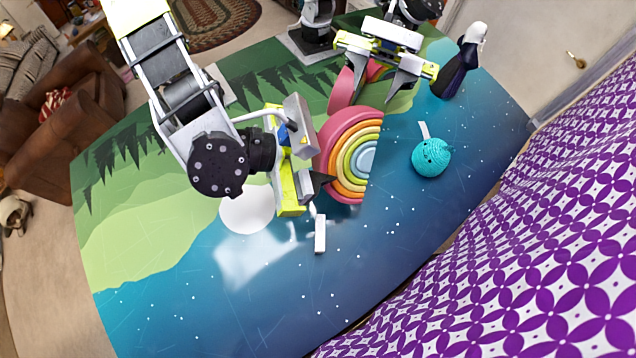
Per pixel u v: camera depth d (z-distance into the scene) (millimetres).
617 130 173
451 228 471
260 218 456
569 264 125
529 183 345
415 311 292
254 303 395
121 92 1320
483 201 1330
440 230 468
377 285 422
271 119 331
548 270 145
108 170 466
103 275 373
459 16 1163
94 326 861
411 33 263
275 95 570
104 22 1389
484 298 205
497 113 615
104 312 342
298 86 585
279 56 627
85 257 379
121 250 401
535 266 166
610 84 264
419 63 319
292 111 269
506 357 108
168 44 188
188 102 191
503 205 366
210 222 445
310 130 260
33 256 917
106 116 995
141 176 468
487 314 179
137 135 508
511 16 871
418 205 486
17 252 884
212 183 202
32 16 1384
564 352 73
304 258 434
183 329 360
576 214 170
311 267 428
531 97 1054
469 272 273
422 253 449
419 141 546
